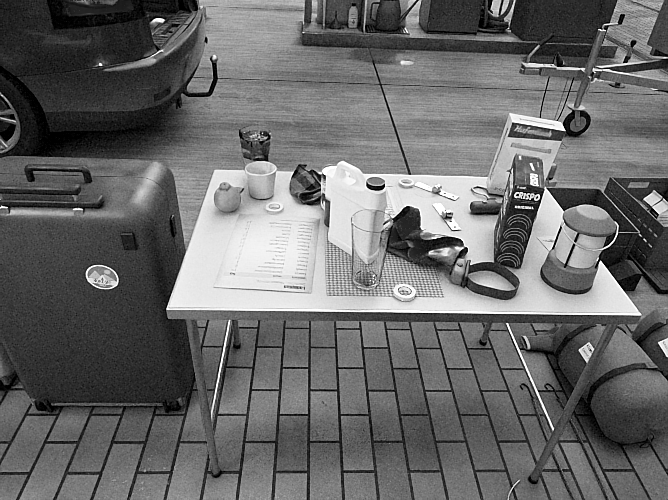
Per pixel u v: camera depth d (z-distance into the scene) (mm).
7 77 2587
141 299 1355
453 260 1130
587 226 1042
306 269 1150
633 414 1518
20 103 2647
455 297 1099
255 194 1379
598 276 1184
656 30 3846
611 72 3457
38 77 2578
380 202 1079
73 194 1162
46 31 2456
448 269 1178
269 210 1333
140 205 1225
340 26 5534
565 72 3490
